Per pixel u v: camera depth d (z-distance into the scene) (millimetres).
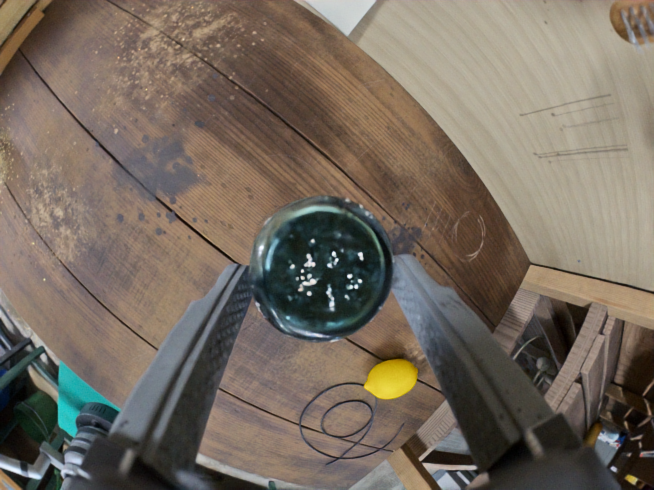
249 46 236
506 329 481
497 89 198
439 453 519
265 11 231
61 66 153
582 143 159
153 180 229
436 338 68
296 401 305
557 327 519
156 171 229
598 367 253
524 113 196
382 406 346
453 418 436
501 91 196
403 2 173
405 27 203
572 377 246
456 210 337
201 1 204
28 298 178
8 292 161
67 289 204
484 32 150
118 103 201
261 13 231
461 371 53
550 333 568
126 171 219
